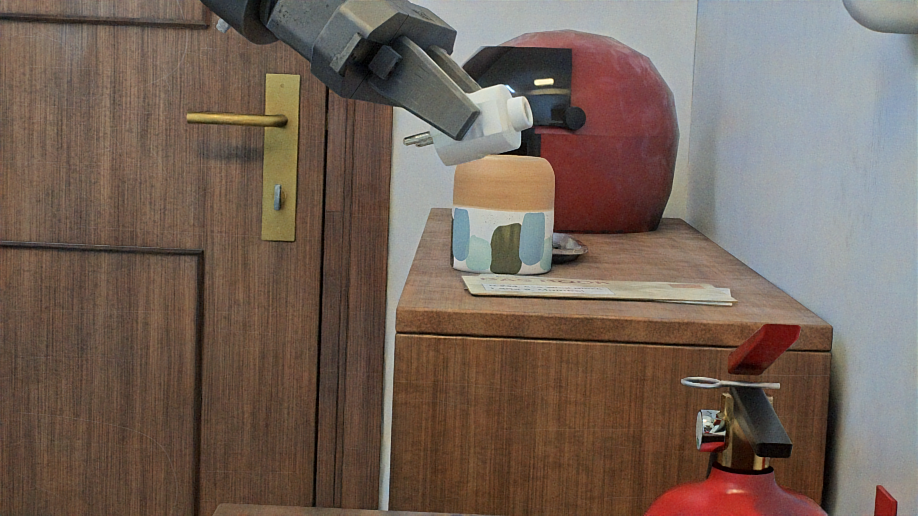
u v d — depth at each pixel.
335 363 2.075
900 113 1.032
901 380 1.002
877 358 1.063
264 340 2.080
